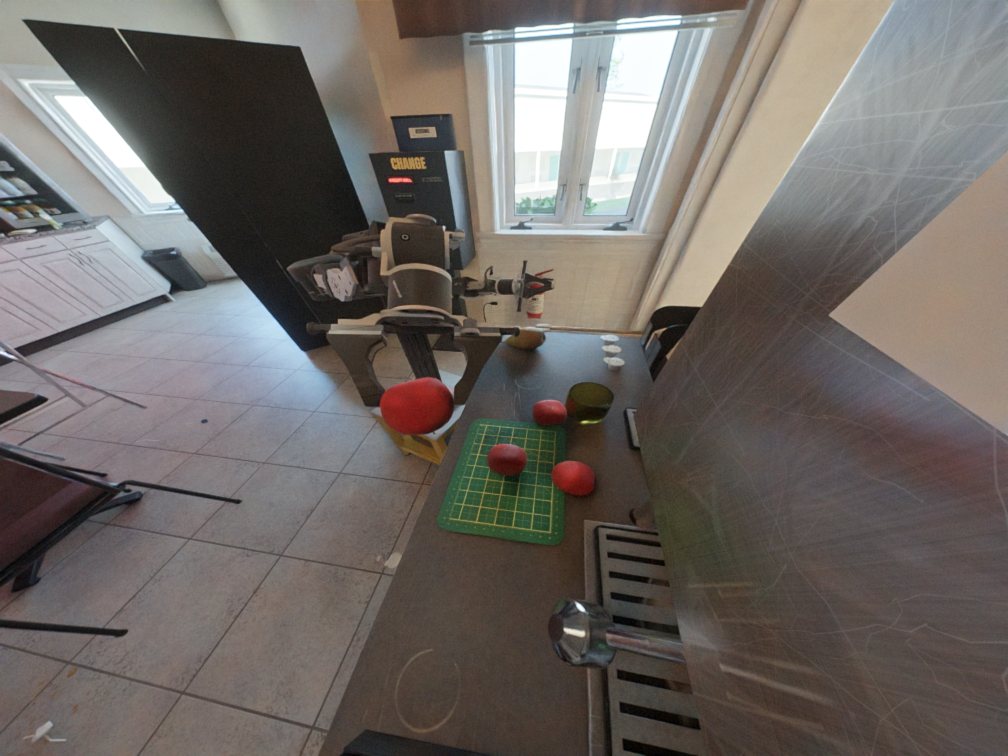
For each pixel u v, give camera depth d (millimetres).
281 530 1191
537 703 285
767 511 99
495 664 307
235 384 1958
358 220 1793
